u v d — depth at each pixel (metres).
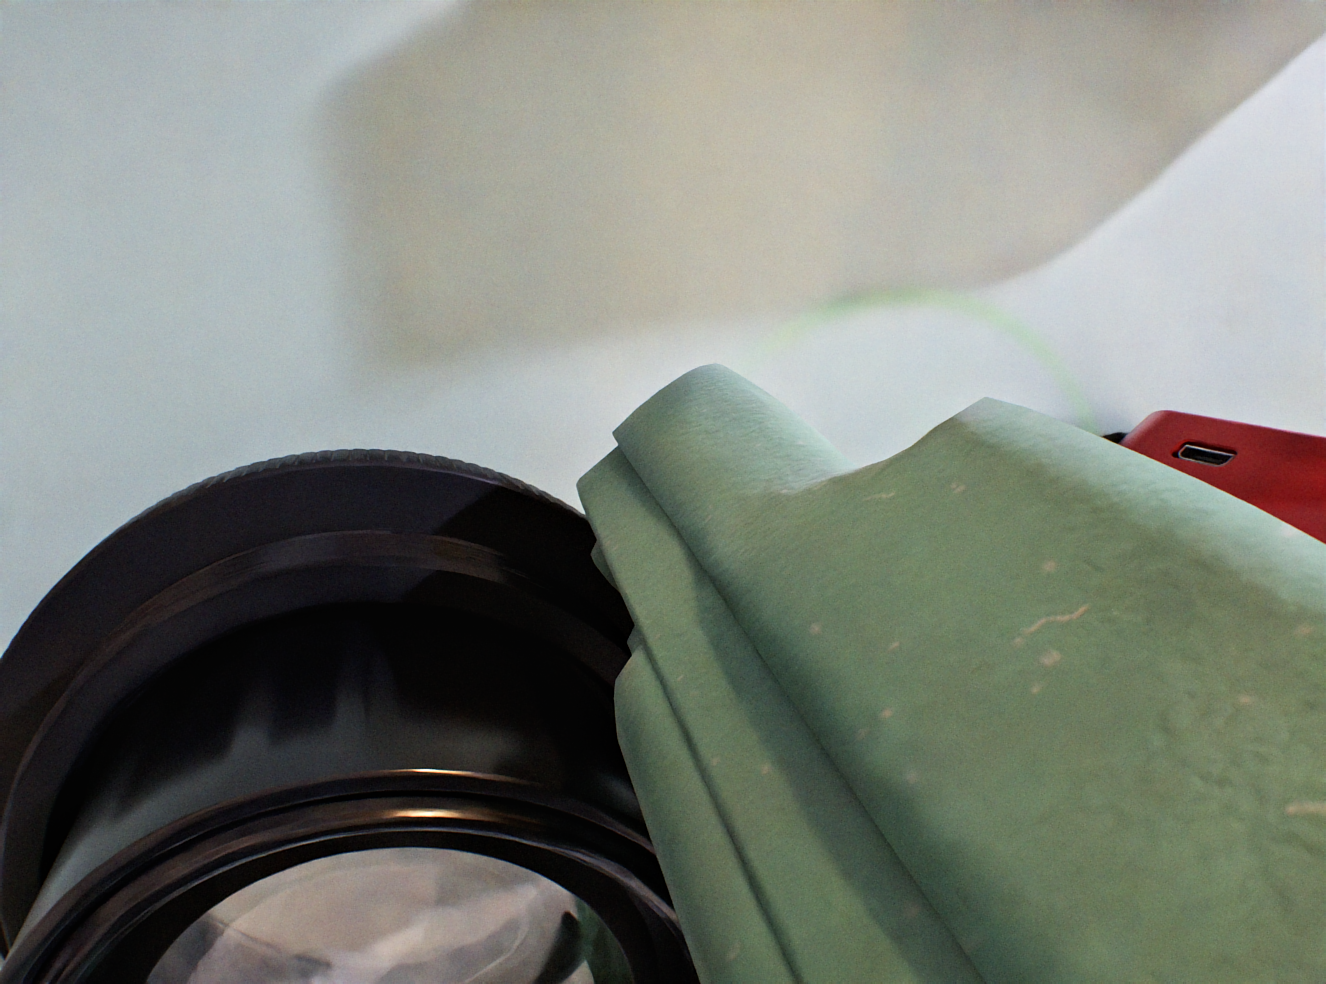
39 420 0.076
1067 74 0.103
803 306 0.099
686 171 0.091
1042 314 0.110
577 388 0.093
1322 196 0.124
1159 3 0.106
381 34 0.078
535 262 0.088
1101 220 0.110
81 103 0.071
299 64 0.076
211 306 0.079
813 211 0.097
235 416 0.082
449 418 0.089
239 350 0.081
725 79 0.090
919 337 0.105
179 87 0.073
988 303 0.107
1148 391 0.119
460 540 0.050
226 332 0.080
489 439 0.091
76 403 0.077
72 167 0.072
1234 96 0.113
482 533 0.051
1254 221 0.120
